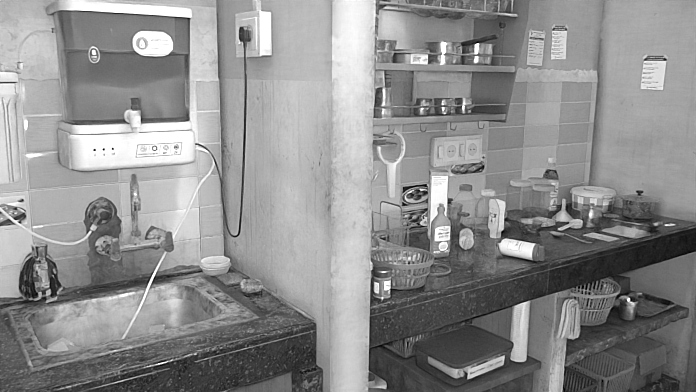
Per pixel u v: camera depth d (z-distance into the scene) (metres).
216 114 1.933
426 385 2.119
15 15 1.591
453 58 2.222
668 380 2.833
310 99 1.492
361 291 1.558
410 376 2.188
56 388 1.233
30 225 1.683
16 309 1.625
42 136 1.662
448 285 1.854
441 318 1.829
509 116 2.702
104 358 1.356
